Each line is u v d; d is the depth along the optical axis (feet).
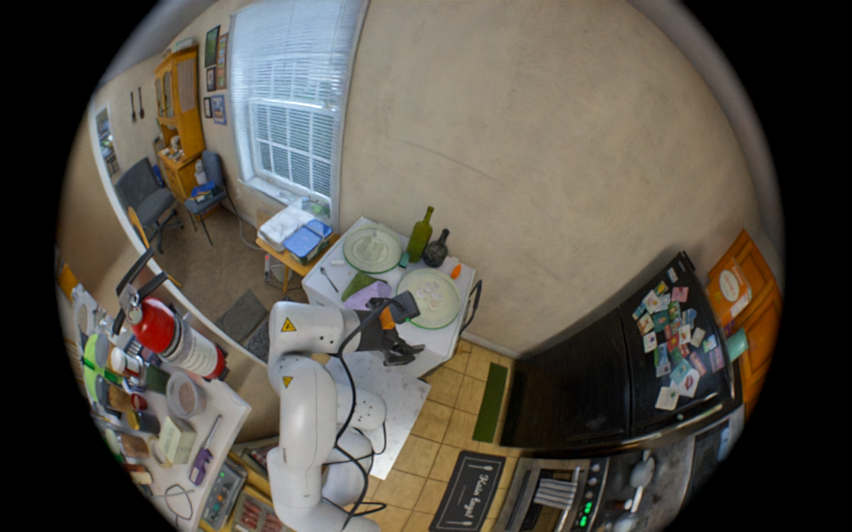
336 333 0.950
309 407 0.607
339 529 0.366
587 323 4.005
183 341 0.653
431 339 2.892
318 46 2.033
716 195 1.023
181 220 5.385
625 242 2.548
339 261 3.263
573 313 3.978
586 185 2.367
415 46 1.933
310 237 3.757
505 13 1.286
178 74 1.731
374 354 3.952
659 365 1.494
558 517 1.357
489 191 3.051
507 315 4.777
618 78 1.231
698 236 1.612
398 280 3.387
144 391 0.531
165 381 0.726
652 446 1.490
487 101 2.205
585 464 1.996
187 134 3.491
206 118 3.709
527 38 1.440
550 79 1.699
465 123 2.507
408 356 1.232
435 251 3.463
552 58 1.499
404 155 3.129
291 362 0.701
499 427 4.453
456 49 1.838
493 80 1.988
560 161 2.338
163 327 0.508
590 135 1.924
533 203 2.896
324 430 0.609
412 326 2.949
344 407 1.230
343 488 0.805
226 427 0.897
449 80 2.164
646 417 1.225
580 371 3.101
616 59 1.069
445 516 2.540
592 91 1.543
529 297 4.154
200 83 2.771
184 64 1.684
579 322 4.080
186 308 0.869
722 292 0.837
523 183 2.765
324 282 3.001
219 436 0.808
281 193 4.988
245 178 4.899
